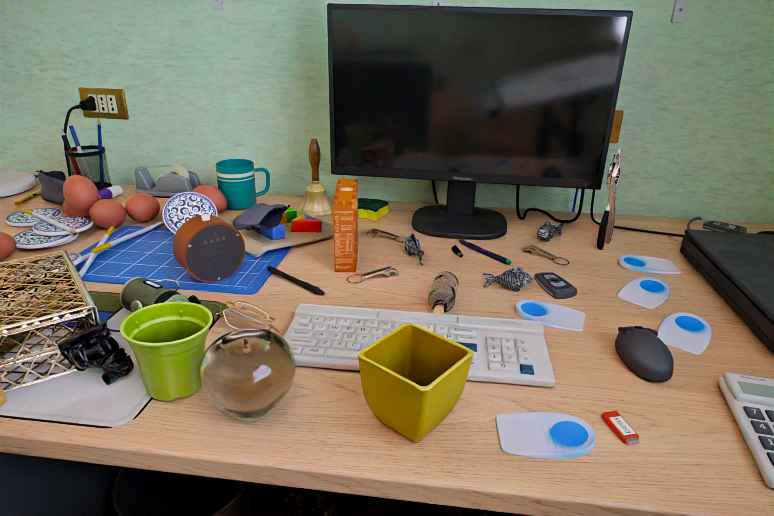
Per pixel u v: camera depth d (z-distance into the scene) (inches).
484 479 20.34
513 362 26.23
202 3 47.48
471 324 29.13
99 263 36.56
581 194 45.56
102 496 43.56
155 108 51.81
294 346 26.91
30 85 52.45
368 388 21.76
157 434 22.08
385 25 39.02
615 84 38.70
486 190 50.99
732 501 19.68
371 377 21.35
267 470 20.86
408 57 39.69
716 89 45.13
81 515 41.14
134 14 48.57
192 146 52.88
